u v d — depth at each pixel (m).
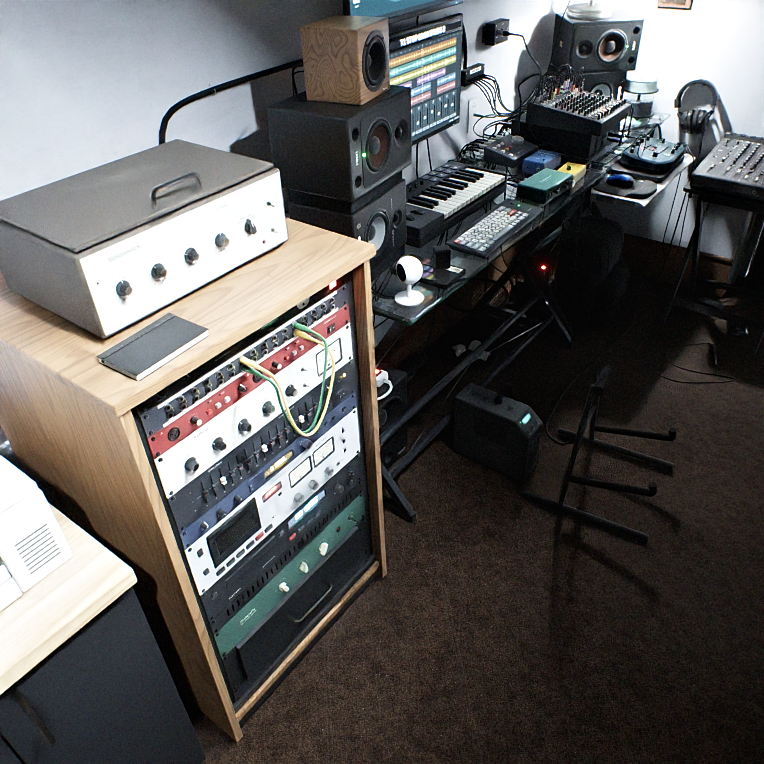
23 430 1.287
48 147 1.290
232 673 1.460
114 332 1.032
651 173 2.538
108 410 0.929
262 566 1.409
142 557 1.229
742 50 2.522
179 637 1.362
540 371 2.645
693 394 2.498
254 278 1.183
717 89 2.637
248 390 1.179
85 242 0.952
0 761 0.982
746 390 2.505
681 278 2.821
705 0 2.514
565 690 1.627
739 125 2.653
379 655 1.717
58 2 1.215
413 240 1.859
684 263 2.788
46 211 1.047
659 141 2.675
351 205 1.540
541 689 1.631
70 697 1.051
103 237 0.969
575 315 2.774
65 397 1.038
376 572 1.863
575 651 1.706
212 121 1.570
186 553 1.197
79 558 1.047
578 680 1.646
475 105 2.458
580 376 2.610
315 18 1.712
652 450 2.271
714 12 2.515
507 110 2.496
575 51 2.560
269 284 1.164
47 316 1.105
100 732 1.137
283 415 1.286
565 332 2.727
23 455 1.386
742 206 2.449
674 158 2.549
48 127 1.277
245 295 1.136
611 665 1.673
